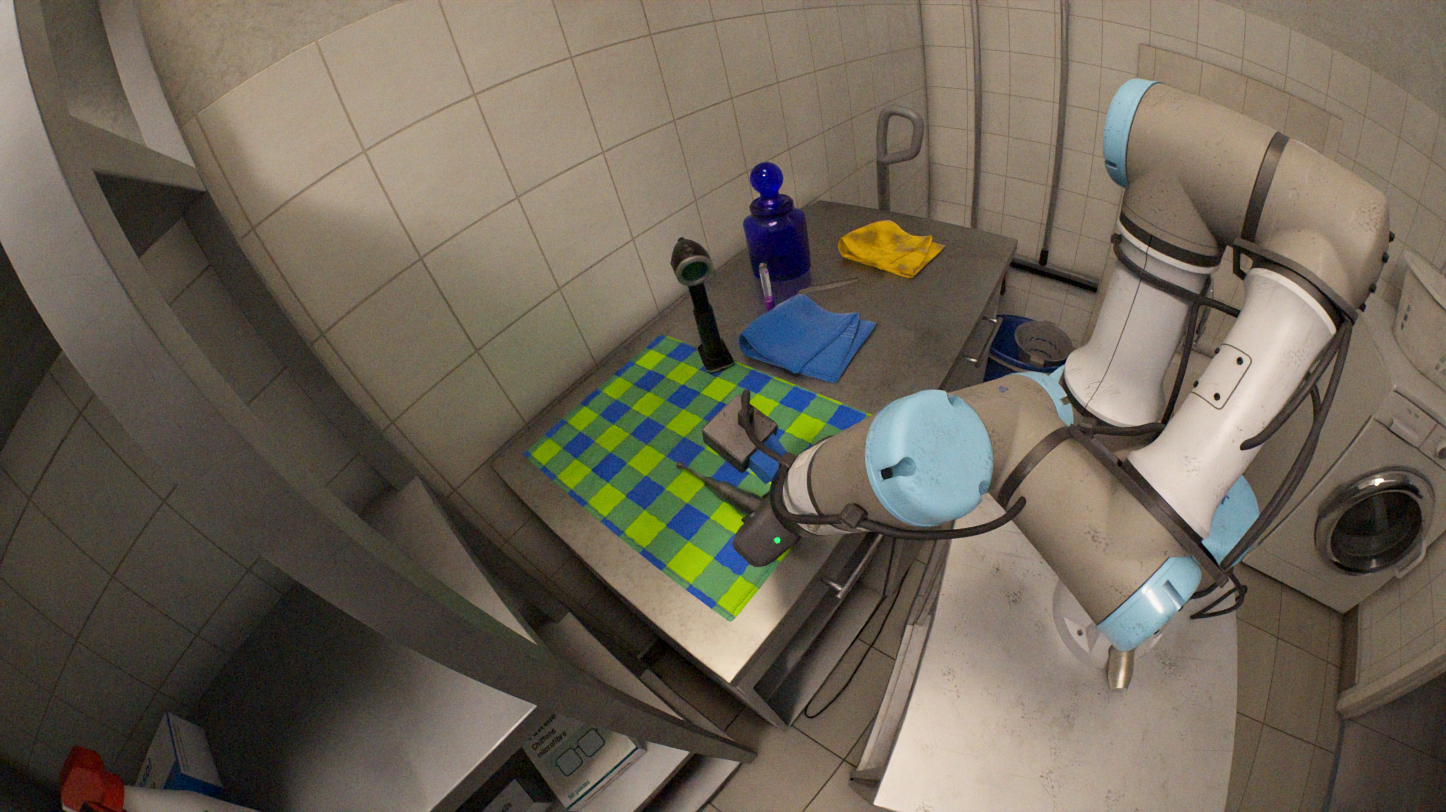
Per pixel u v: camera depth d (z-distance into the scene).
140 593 0.248
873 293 0.734
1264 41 0.413
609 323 0.742
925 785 0.297
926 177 1.537
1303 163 0.083
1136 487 0.165
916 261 0.762
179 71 0.162
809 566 0.445
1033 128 1.161
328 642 0.357
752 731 1.061
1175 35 0.624
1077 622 0.333
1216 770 0.190
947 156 1.448
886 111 0.957
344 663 0.338
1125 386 0.250
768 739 1.037
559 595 0.868
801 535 0.337
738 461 0.344
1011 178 1.338
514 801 0.527
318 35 0.265
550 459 0.623
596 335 0.731
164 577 0.281
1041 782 0.264
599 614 0.989
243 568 0.378
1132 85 0.159
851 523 0.219
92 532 0.191
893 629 1.173
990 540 0.440
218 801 0.149
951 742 0.317
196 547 0.320
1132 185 0.187
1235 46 0.499
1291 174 0.090
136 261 0.075
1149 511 0.157
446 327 0.535
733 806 0.924
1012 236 1.483
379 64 0.335
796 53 0.807
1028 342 1.509
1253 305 0.126
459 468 0.617
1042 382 0.248
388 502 0.488
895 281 0.746
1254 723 0.566
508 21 0.417
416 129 0.405
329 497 0.169
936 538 0.214
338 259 0.397
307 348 0.361
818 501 0.266
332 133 0.333
